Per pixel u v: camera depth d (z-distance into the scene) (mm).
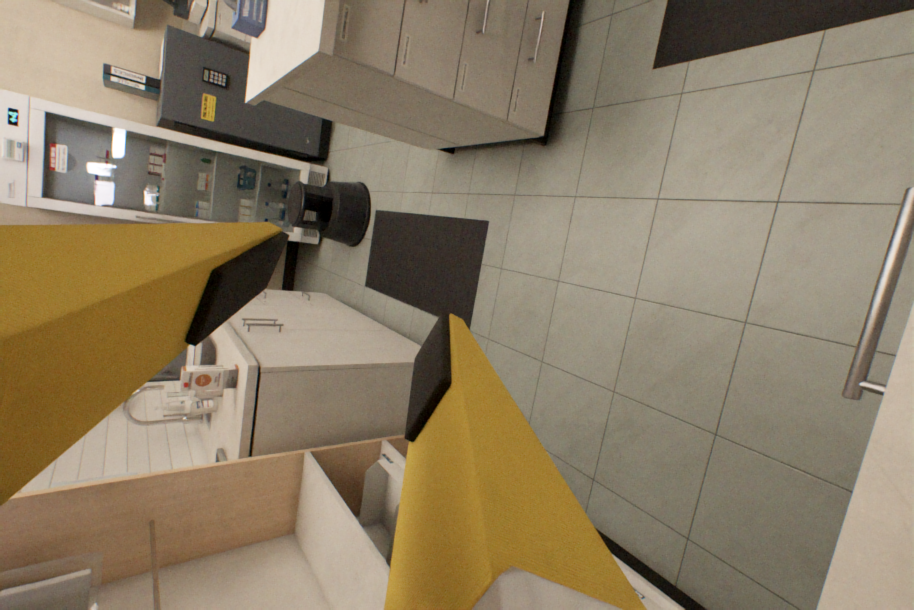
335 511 1287
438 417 74
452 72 1281
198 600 1237
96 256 50
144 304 53
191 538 1354
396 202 2558
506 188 1826
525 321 1701
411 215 2407
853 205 952
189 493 1323
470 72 1316
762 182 1089
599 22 1501
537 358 1642
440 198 2204
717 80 1187
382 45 1146
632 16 1401
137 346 57
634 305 1344
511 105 1431
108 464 1774
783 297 1042
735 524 1096
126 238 58
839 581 255
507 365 1766
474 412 64
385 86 1280
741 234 1120
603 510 1389
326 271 3371
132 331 53
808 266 1007
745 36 1130
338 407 1648
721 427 1132
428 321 2230
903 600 235
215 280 69
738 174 1133
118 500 1218
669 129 1285
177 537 1330
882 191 917
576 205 1538
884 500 242
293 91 1490
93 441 1914
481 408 66
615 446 1368
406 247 2419
